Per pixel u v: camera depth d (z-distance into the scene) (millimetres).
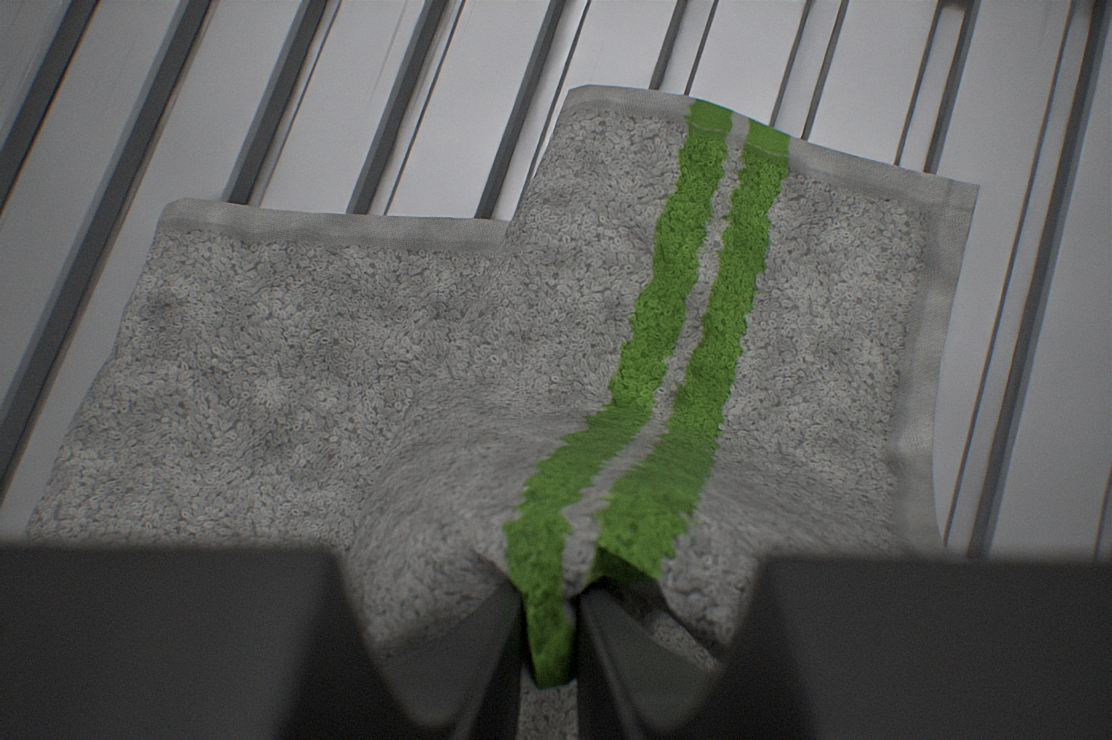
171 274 246
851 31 266
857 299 244
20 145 281
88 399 237
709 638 143
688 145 243
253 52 275
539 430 199
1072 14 276
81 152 271
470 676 93
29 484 251
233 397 241
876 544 185
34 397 266
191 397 239
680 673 95
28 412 265
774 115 262
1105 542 244
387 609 159
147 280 245
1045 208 264
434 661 98
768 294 241
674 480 163
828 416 233
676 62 280
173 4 280
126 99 274
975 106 259
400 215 262
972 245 250
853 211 250
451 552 151
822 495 208
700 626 142
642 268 233
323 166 266
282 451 238
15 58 279
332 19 277
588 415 219
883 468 223
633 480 153
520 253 236
